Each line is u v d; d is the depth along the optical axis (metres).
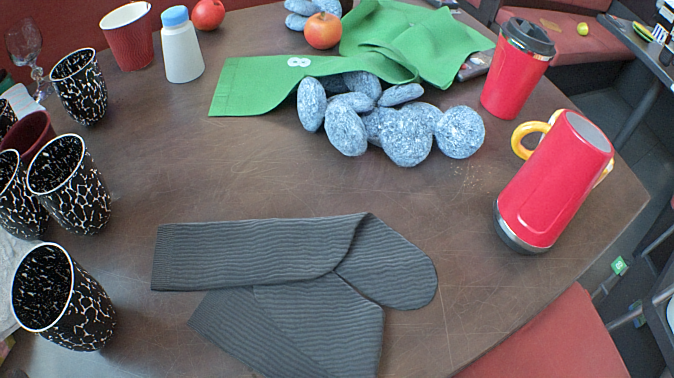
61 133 0.401
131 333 0.267
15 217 0.249
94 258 0.304
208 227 0.334
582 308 0.599
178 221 0.340
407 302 0.306
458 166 0.411
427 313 0.305
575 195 0.267
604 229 0.375
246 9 0.617
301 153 0.403
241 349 0.270
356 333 0.276
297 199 0.366
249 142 0.408
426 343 0.288
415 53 0.536
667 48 0.846
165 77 0.477
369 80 0.405
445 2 0.676
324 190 0.376
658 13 1.437
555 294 0.320
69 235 0.314
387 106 0.427
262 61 0.503
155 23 0.900
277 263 0.310
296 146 0.409
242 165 0.387
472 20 0.680
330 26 0.489
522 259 0.343
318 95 0.381
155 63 0.499
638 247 1.177
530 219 0.304
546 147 0.278
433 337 0.292
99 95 0.380
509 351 0.552
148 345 0.264
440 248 0.345
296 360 0.269
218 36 0.550
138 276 0.300
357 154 0.383
